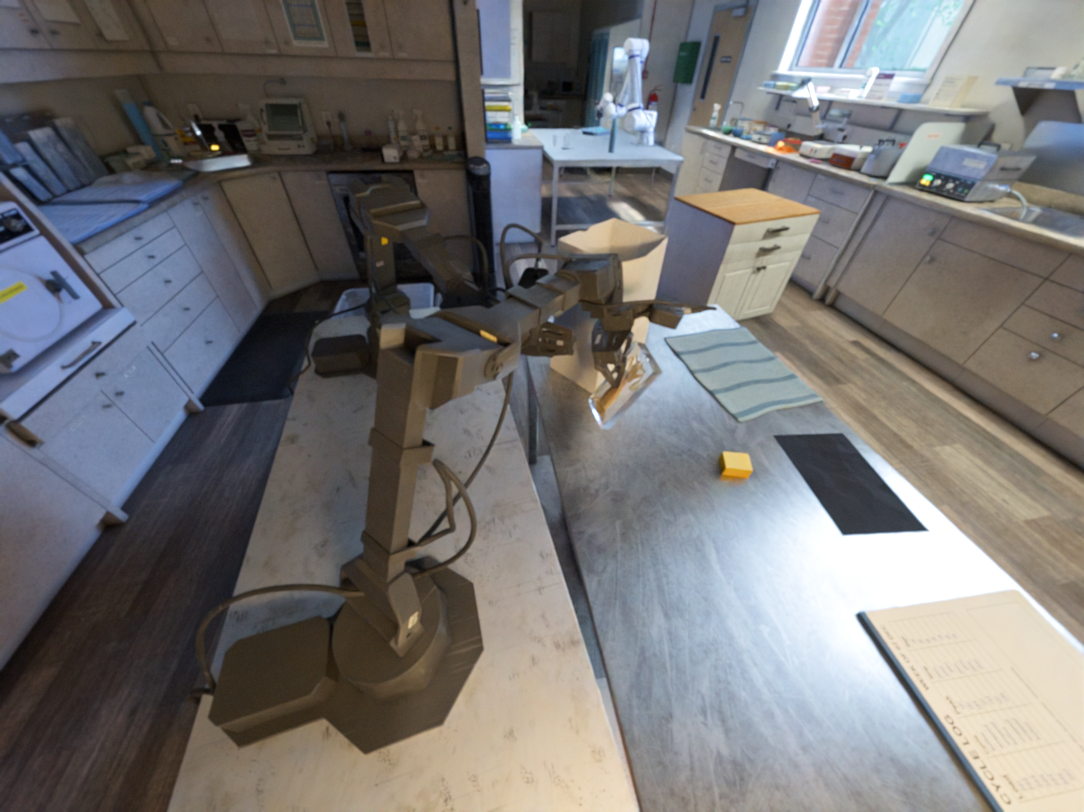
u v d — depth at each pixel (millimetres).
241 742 418
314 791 398
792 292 3356
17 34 1636
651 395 934
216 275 2307
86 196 1892
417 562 570
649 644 536
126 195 1922
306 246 3006
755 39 4351
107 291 1616
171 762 1062
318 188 2772
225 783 401
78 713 1134
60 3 1831
